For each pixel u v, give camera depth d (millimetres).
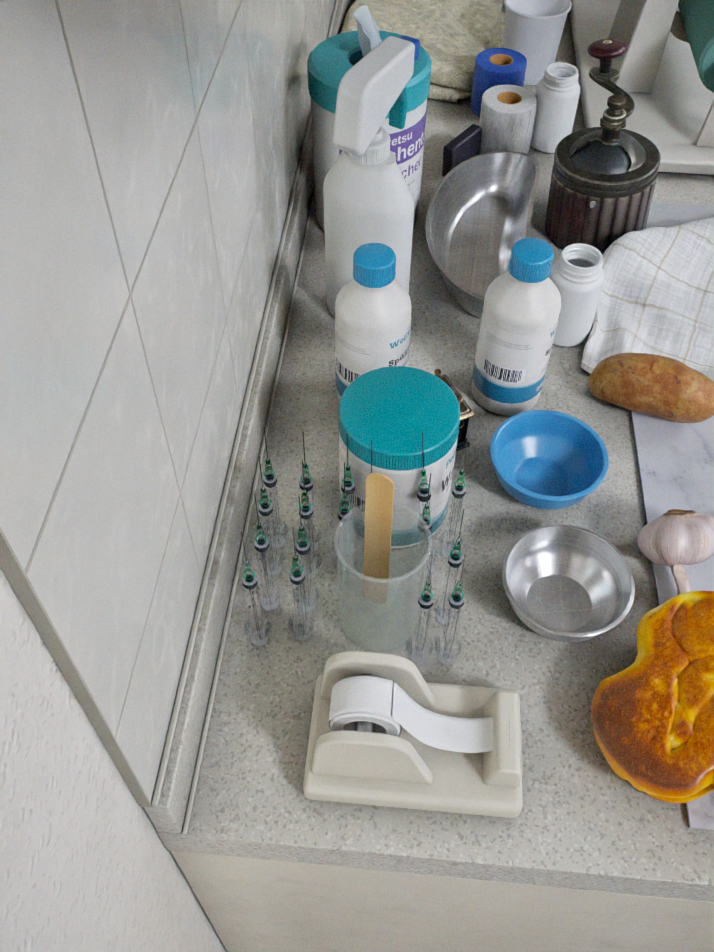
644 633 586
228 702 597
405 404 611
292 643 624
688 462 723
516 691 581
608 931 640
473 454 733
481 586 654
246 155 639
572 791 561
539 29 1046
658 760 532
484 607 643
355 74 644
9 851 332
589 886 552
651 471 717
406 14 1154
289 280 833
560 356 805
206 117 516
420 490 609
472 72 1059
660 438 739
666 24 989
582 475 707
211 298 562
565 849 539
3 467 286
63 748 381
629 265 841
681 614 585
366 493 541
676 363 715
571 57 1150
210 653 591
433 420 602
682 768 526
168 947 610
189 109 478
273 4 702
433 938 712
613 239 871
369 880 588
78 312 341
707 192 965
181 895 639
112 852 463
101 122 350
